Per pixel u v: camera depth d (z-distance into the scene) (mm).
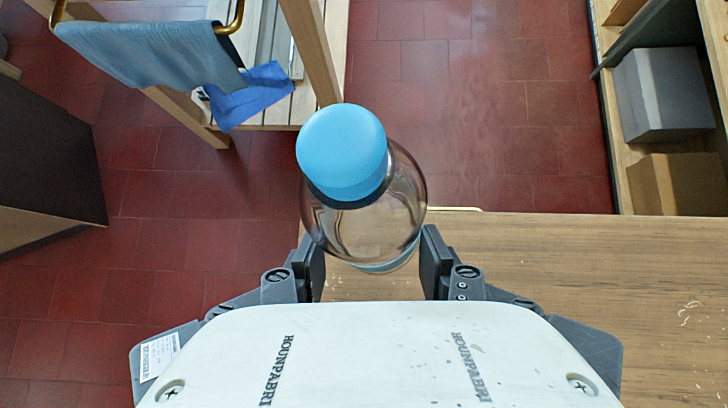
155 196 1227
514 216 306
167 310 1126
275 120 1042
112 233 1204
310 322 79
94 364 1100
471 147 1188
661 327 276
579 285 288
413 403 55
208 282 1138
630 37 1014
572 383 62
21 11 1480
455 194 1152
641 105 1004
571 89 1213
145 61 583
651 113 982
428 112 1231
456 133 1204
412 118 1230
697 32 979
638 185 1007
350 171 80
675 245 290
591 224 299
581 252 294
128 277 1162
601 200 1113
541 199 1127
